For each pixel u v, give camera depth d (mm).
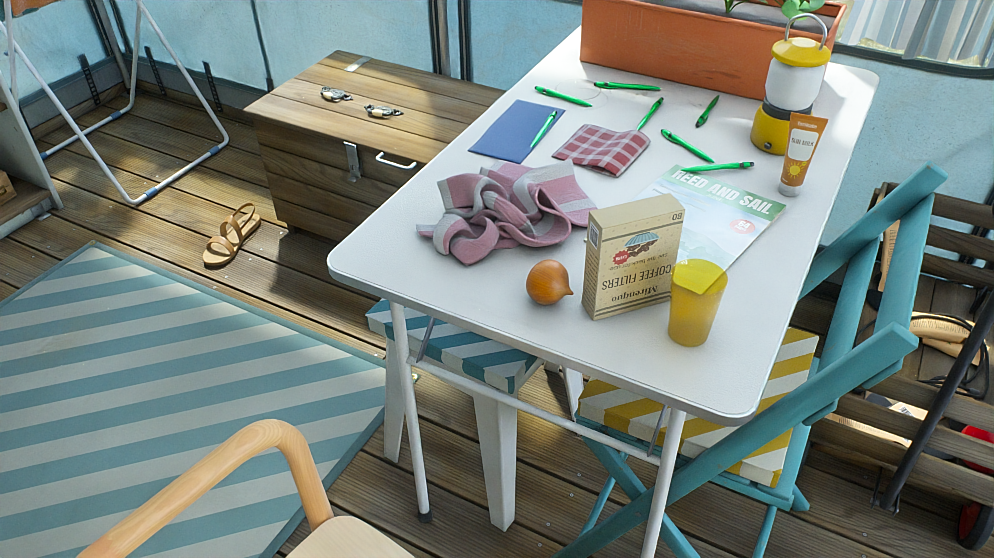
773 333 1089
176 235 2466
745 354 1060
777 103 1387
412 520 1688
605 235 1012
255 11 2626
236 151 2839
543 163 1426
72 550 1642
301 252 2392
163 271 2327
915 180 1159
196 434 1868
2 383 2000
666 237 1055
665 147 1461
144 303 2222
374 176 2091
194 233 2472
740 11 1603
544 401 1934
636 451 1202
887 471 1627
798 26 1543
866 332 1796
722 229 1260
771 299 1142
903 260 1087
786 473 1224
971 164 1804
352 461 1807
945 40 1605
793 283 1168
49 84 2892
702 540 1654
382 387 1971
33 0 2361
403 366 1365
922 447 1420
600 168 1407
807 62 1315
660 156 1438
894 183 1844
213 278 2307
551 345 1078
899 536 1643
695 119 1538
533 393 1954
